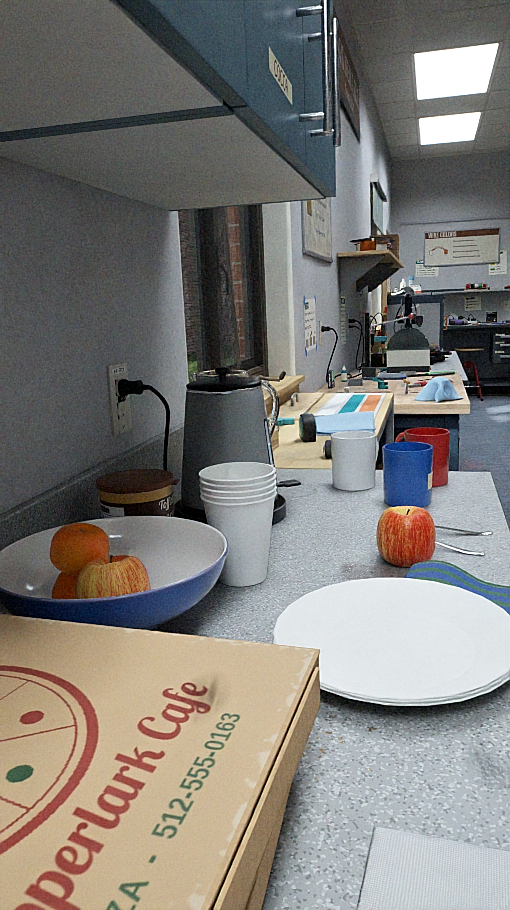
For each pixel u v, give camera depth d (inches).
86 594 26.17
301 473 54.17
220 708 16.72
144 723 16.25
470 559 35.02
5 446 33.41
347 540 38.59
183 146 32.21
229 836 12.67
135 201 47.67
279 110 31.65
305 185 44.46
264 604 30.84
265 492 31.90
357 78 182.18
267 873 15.15
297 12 35.07
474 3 156.67
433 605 28.33
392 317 200.85
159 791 13.93
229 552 32.33
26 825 13.15
